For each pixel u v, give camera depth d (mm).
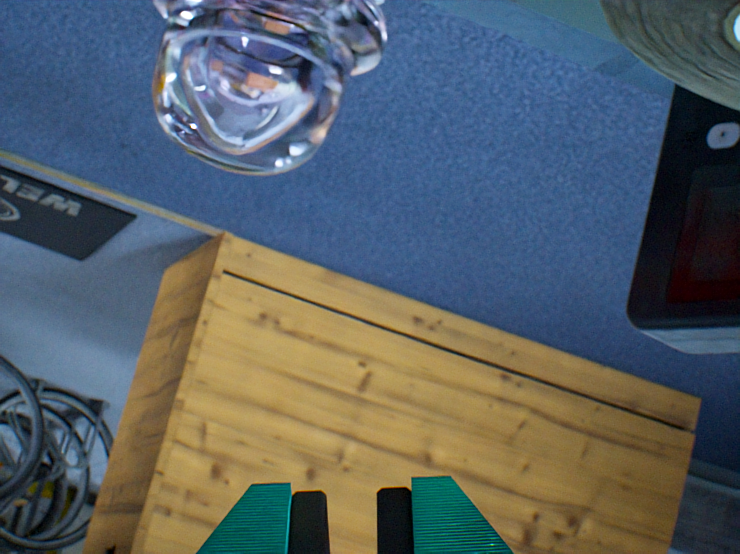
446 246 4592
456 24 3324
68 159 4784
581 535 5111
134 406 5318
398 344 5081
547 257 4457
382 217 4510
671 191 607
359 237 4721
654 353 5012
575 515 5120
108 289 6068
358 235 4707
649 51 506
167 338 5215
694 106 614
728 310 566
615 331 4908
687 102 618
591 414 5207
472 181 4088
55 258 5867
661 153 618
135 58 3939
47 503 11961
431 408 5066
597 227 4152
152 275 5713
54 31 3920
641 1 478
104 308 6363
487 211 4253
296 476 4904
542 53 3340
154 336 5397
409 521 107
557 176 3913
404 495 110
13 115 4560
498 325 5162
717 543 6328
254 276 5015
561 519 5104
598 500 5151
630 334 4897
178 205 4900
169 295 5399
